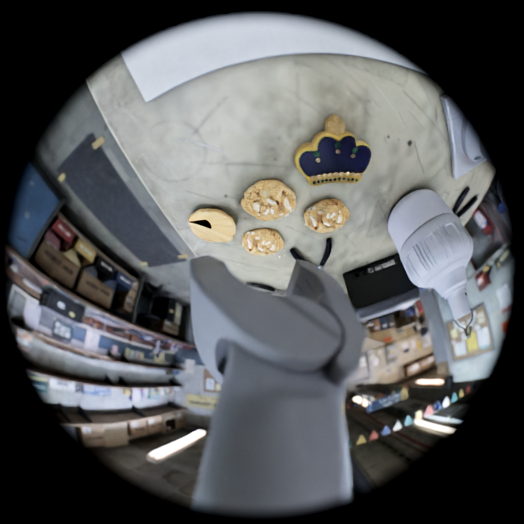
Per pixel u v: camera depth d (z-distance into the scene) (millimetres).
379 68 65
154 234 1511
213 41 54
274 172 183
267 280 404
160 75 71
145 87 77
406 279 281
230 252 308
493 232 763
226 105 115
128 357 2069
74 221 1168
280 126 136
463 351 1238
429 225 151
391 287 295
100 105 77
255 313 81
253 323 76
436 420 847
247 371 66
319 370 70
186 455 1398
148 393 2010
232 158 165
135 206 1201
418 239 165
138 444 1305
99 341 1631
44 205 677
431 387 1779
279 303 91
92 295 1548
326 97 107
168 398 2626
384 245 304
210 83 95
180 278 2270
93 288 1580
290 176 187
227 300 86
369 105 104
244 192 205
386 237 283
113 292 1912
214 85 97
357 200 214
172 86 84
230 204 219
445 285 144
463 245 117
